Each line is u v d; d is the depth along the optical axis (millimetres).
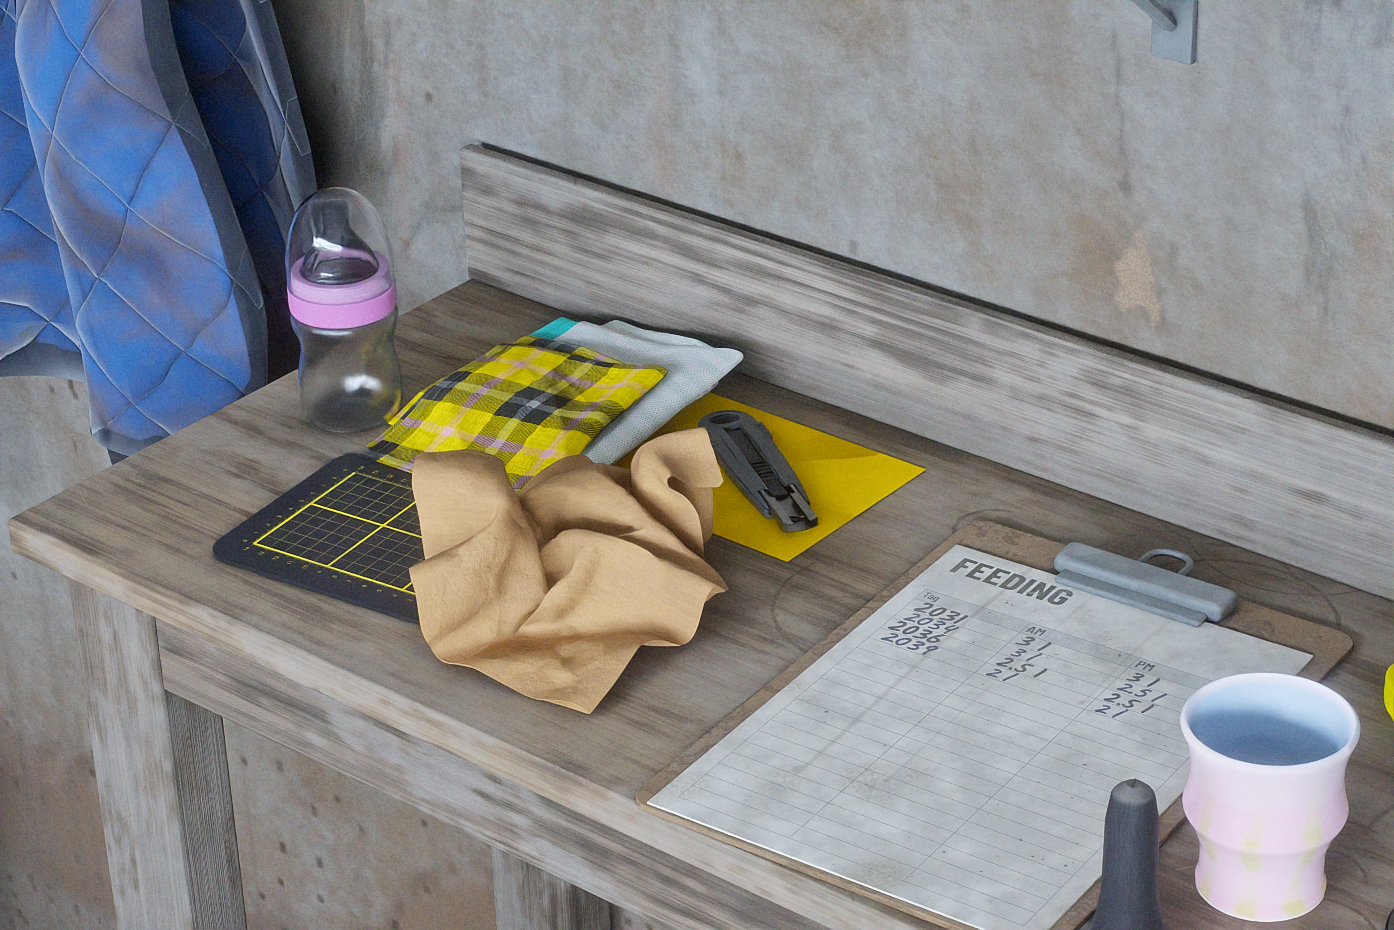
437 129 2108
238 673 1813
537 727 1662
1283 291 1734
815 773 1611
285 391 1986
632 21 1960
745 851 1565
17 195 2209
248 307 2097
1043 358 1829
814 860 1549
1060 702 1659
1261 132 1704
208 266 2084
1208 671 1680
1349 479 1727
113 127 2036
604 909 2278
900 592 1755
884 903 1525
